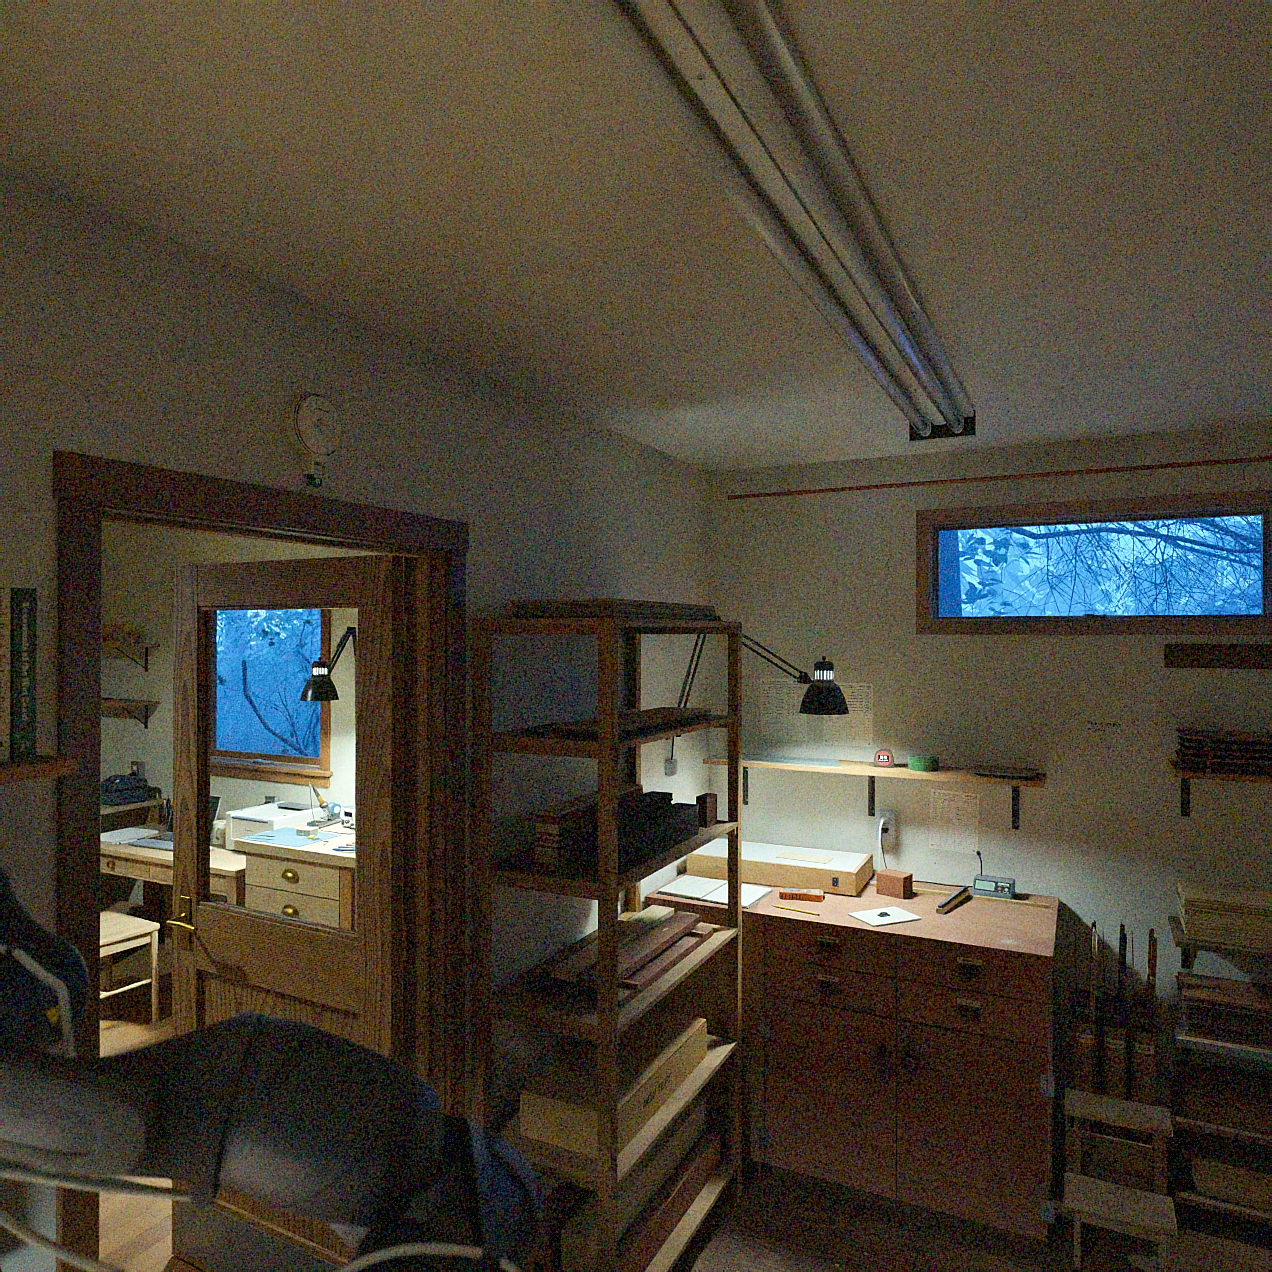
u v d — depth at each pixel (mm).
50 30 1008
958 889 3231
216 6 969
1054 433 3028
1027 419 2830
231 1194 2510
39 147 1250
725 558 3716
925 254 1600
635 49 942
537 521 2569
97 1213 1405
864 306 1732
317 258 1620
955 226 1490
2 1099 572
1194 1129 2726
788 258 1454
